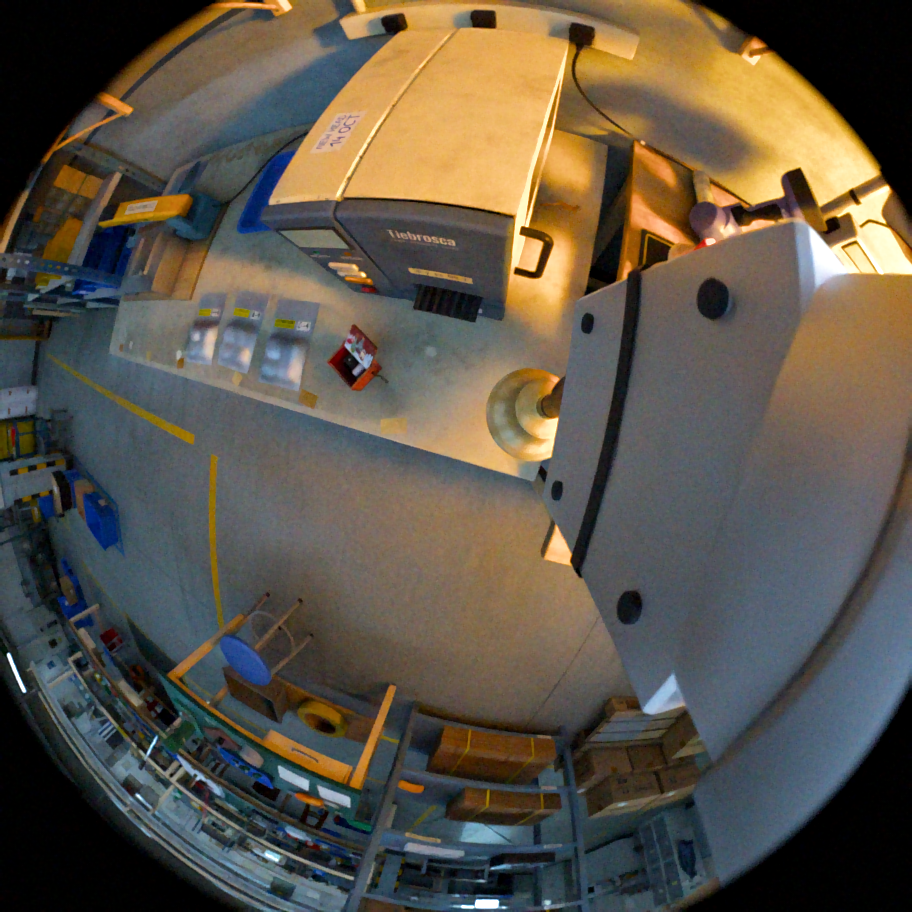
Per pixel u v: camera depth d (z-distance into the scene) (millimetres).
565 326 459
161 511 1528
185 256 497
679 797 839
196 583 1566
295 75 261
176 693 783
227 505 1430
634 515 52
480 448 498
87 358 1527
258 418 1340
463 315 395
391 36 192
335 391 510
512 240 224
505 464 497
